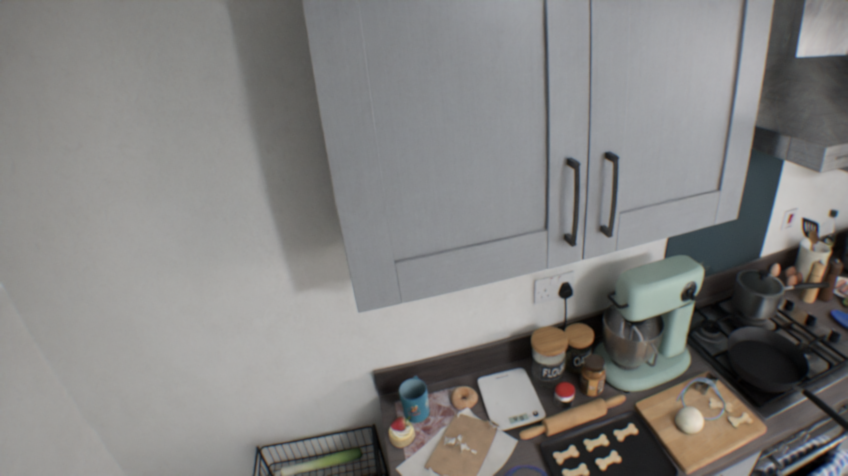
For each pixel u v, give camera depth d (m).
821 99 0.852
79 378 1.101
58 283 0.974
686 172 0.912
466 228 0.837
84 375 1.101
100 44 0.792
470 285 0.881
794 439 1.085
